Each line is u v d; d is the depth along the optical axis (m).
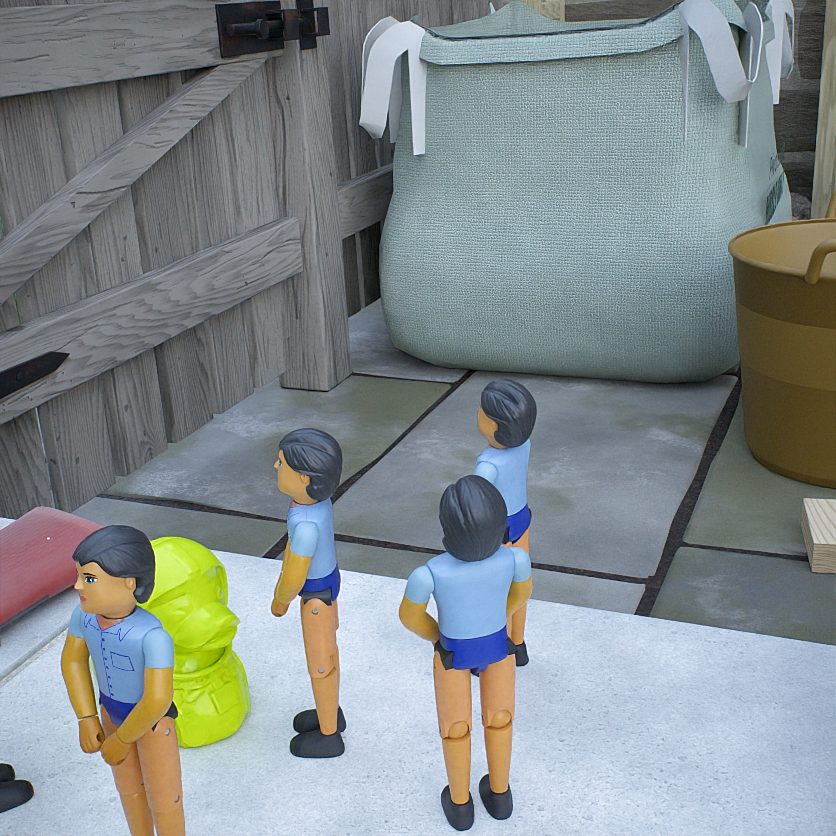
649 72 1.747
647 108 1.754
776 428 1.514
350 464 1.662
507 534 0.510
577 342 1.891
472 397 1.905
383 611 0.609
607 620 0.588
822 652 0.550
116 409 1.476
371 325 2.347
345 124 2.132
